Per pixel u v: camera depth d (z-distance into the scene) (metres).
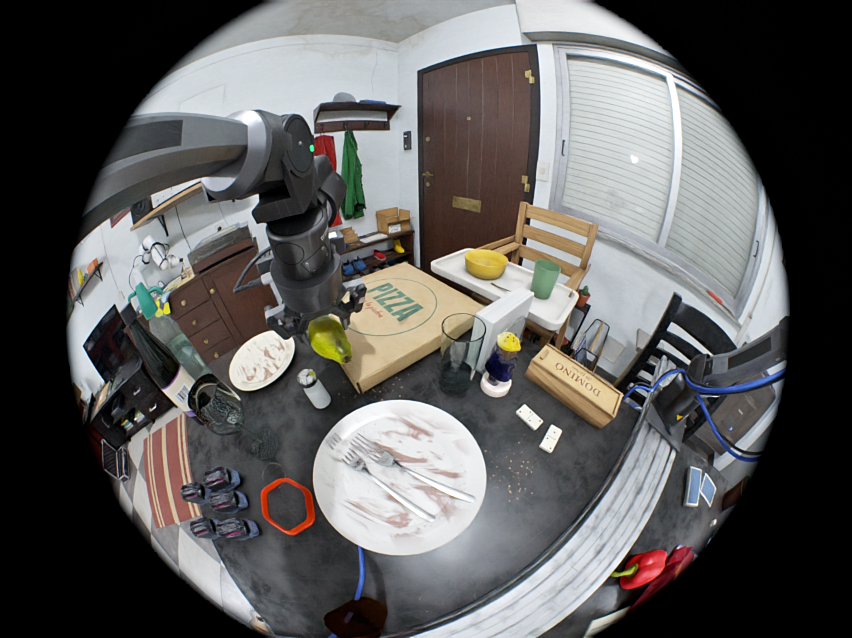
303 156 0.110
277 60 0.482
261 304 1.225
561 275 1.212
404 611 0.090
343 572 0.136
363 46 0.762
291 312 0.232
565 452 0.277
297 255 0.156
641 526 0.102
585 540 0.129
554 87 0.587
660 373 0.322
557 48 0.359
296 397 0.367
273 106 0.781
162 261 0.602
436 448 0.297
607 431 0.289
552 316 0.490
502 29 0.413
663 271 0.684
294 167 0.102
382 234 1.889
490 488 0.250
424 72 0.998
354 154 1.346
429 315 0.495
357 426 0.312
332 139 1.262
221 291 0.976
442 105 1.132
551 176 0.956
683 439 0.334
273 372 0.403
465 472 0.257
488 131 1.055
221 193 0.072
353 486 0.243
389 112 1.358
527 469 0.266
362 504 0.223
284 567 0.115
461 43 0.651
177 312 0.761
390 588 0.124
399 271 0.667
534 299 0.547
